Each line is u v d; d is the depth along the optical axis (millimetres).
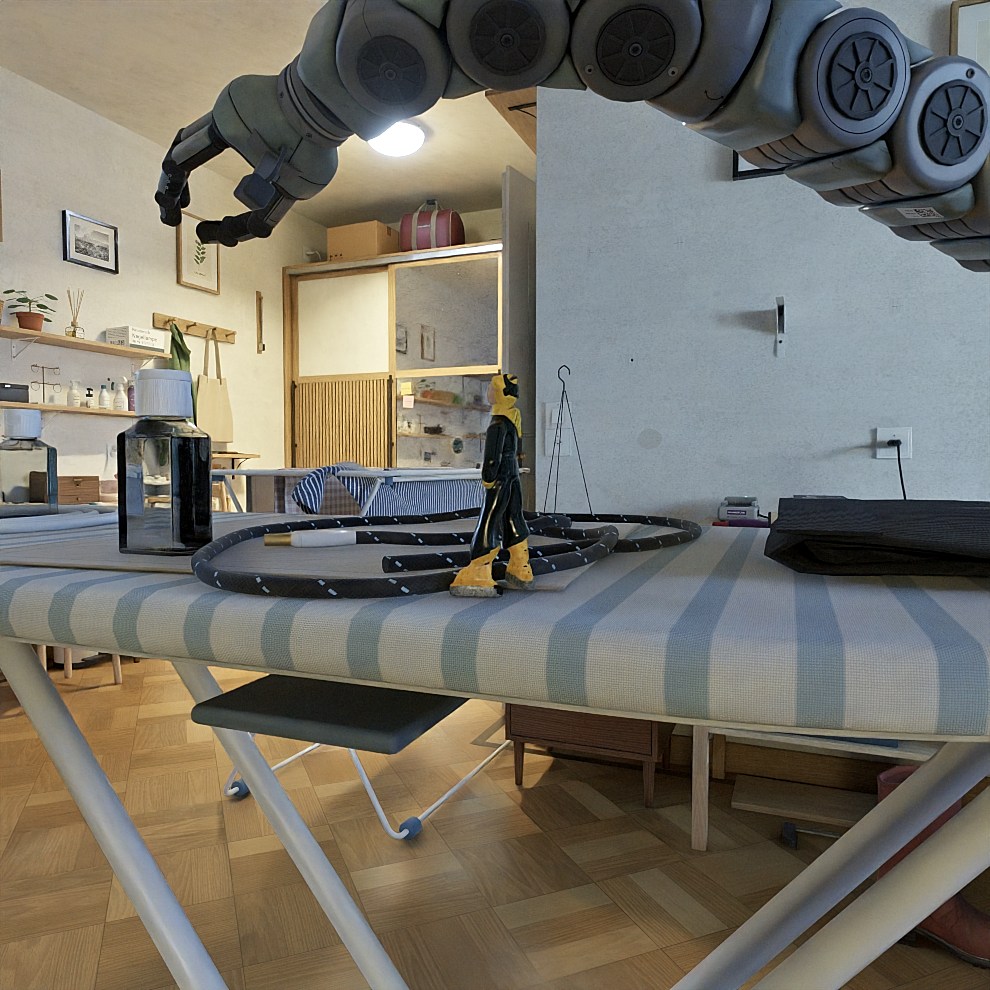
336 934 1513
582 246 2437
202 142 550
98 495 3639
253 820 1996
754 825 1969
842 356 2159
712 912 1587
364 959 489
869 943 299
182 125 3974
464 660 204
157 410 337
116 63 3359
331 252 5123
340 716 244
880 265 2113
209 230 637
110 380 3894
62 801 2108
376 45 454
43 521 492
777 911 371
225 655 236
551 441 2494
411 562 284
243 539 391
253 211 624
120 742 2554
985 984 1368
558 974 1394
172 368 4174
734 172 2222
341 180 4745
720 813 2037
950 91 481
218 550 330
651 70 457
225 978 1383
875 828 352
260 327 5008
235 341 4803
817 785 2214
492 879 1713
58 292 3661
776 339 2224
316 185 576
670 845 1866
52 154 3620
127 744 2536
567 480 2487
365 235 4999
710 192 2279
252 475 1922
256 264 4974
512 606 226
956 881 287
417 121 3927
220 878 1717
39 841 1885
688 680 183
